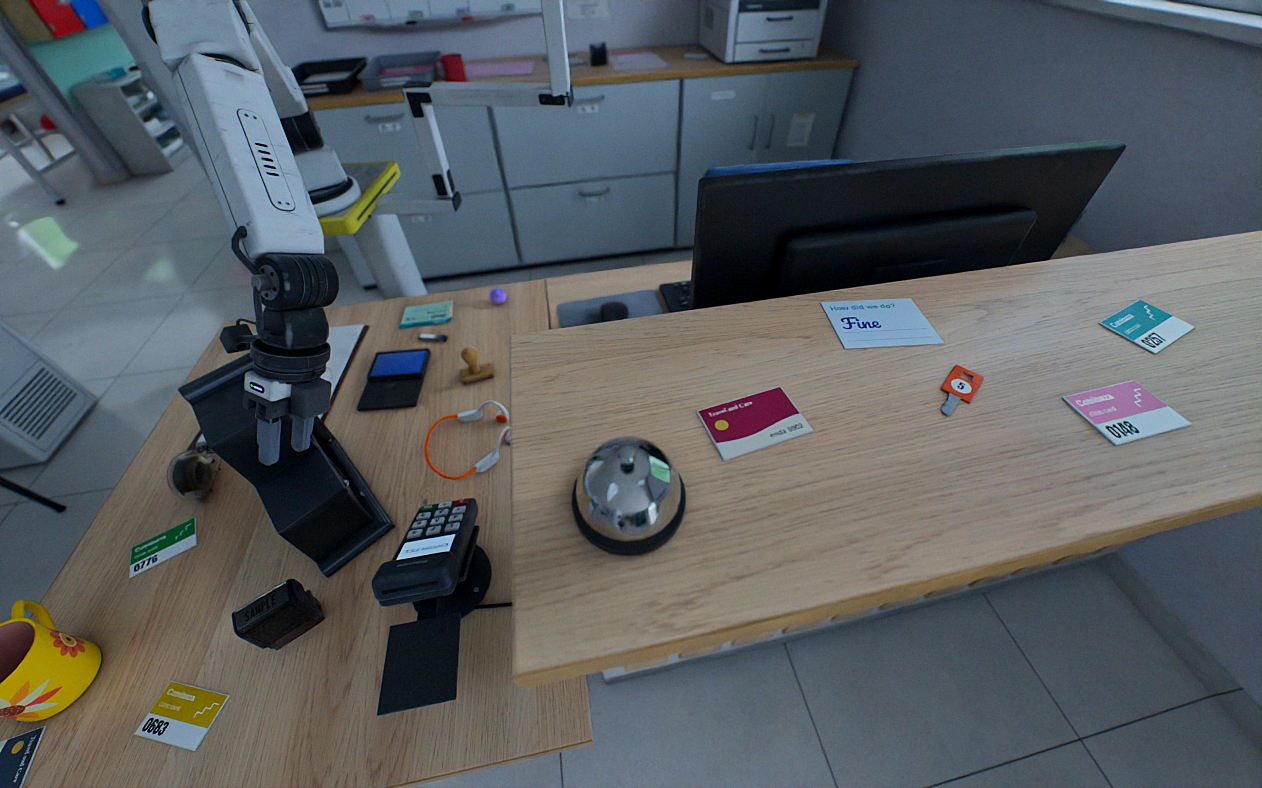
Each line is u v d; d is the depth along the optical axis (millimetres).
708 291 580
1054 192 577
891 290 539
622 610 302
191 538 694
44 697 517
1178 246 596
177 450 813
